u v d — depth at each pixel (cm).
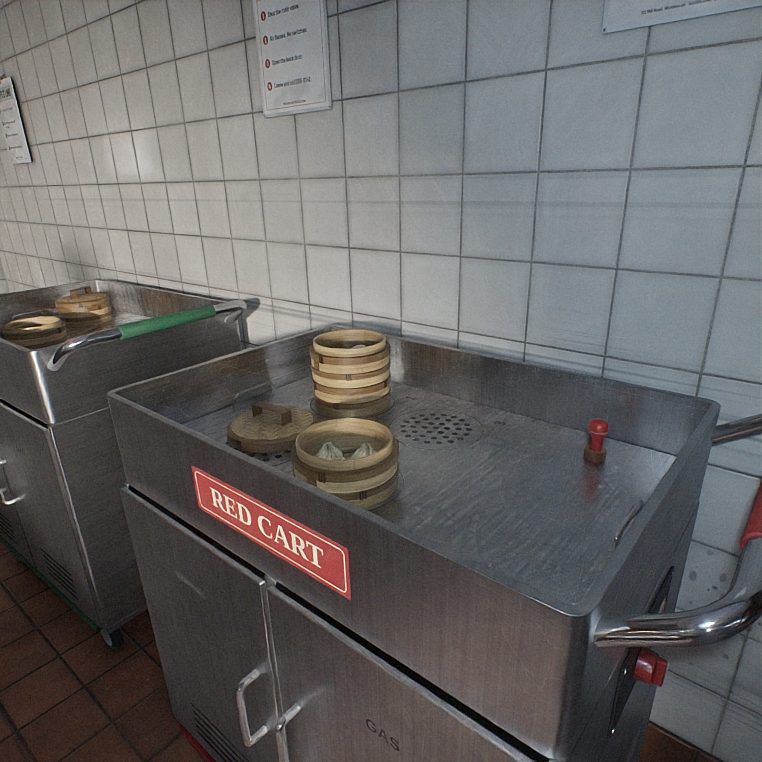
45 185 222.4
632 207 85.5
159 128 159.9
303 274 139.3
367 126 112.9
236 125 138.3
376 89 108.8
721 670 99.5
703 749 106.8
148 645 154.5
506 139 95.0
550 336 101.0
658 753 113.2
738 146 74.7
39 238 243.4
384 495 74.6
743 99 72.8
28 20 189.8
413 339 122.4
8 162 239.6
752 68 71.3
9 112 218.9
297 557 65.1
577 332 97.5
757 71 71.0
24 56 199.8
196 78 142.6
